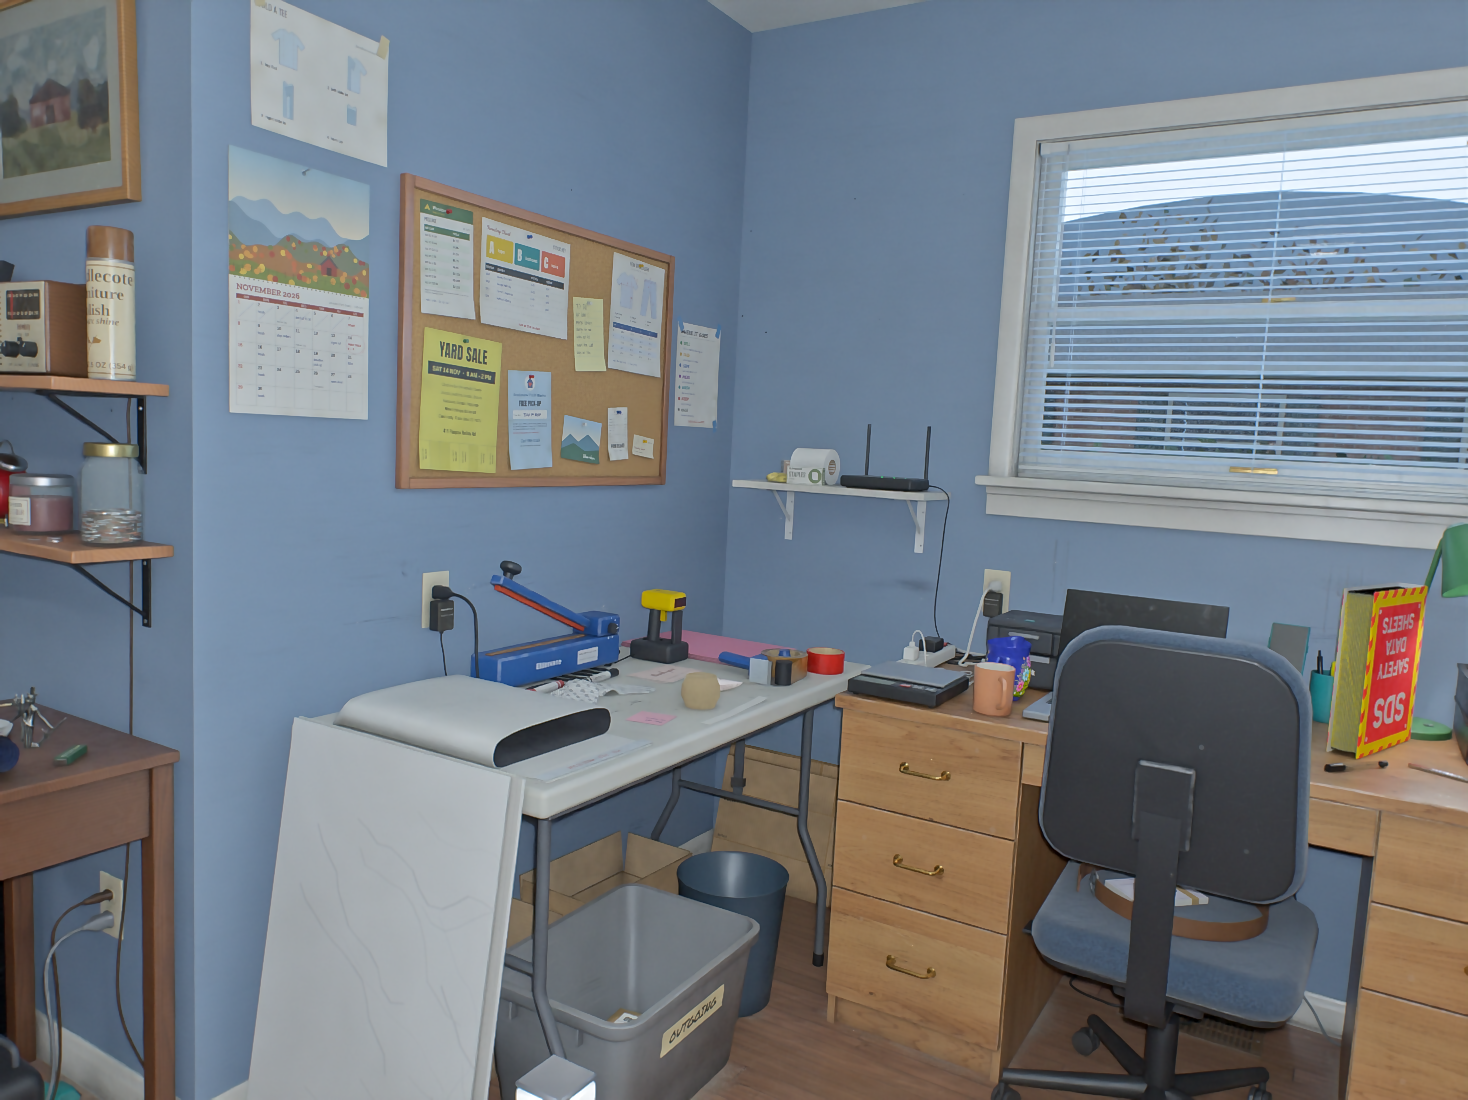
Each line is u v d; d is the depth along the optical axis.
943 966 2.153
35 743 1.706
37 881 2.040
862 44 2.817
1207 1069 2.216
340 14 1.842
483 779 1.596
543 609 2.256
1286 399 2.369
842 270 2.888
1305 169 2.310
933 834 2.146
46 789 1.556
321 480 1.900
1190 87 2.410
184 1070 1.812
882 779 2.198
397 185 1.982
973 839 2.102
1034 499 2.641
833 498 2.946
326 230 1.855
